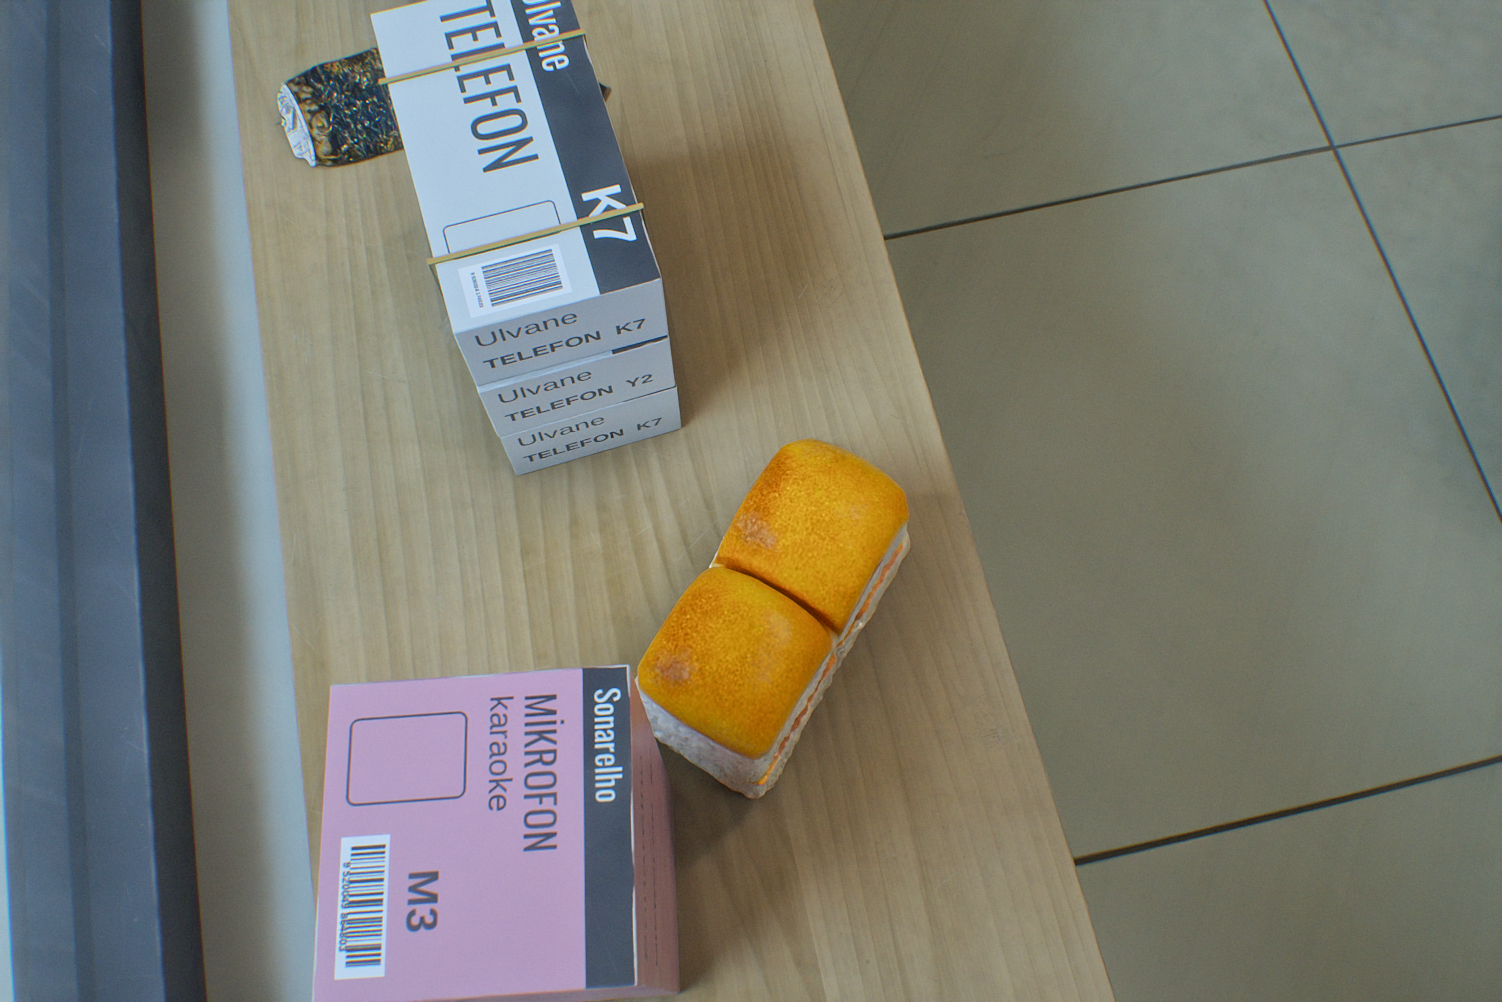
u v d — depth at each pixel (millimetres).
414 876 374
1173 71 1349
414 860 375
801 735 628
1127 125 1325
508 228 558
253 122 758
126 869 577
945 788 619
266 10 788
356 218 735
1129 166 1307
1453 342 1234
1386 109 1332
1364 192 1295
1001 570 1152
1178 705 1108
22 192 706
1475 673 1118
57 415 657
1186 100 1336
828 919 598
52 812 586
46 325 676
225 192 765
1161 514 1171
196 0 816
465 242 556
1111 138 1319
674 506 672
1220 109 1332
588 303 550
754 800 617
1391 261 1266
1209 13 1376
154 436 685
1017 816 615
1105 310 1247
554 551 663
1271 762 1091
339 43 779
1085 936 595
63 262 690
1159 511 1172
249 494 696
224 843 630
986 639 646
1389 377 1221
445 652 643
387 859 376
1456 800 1079
